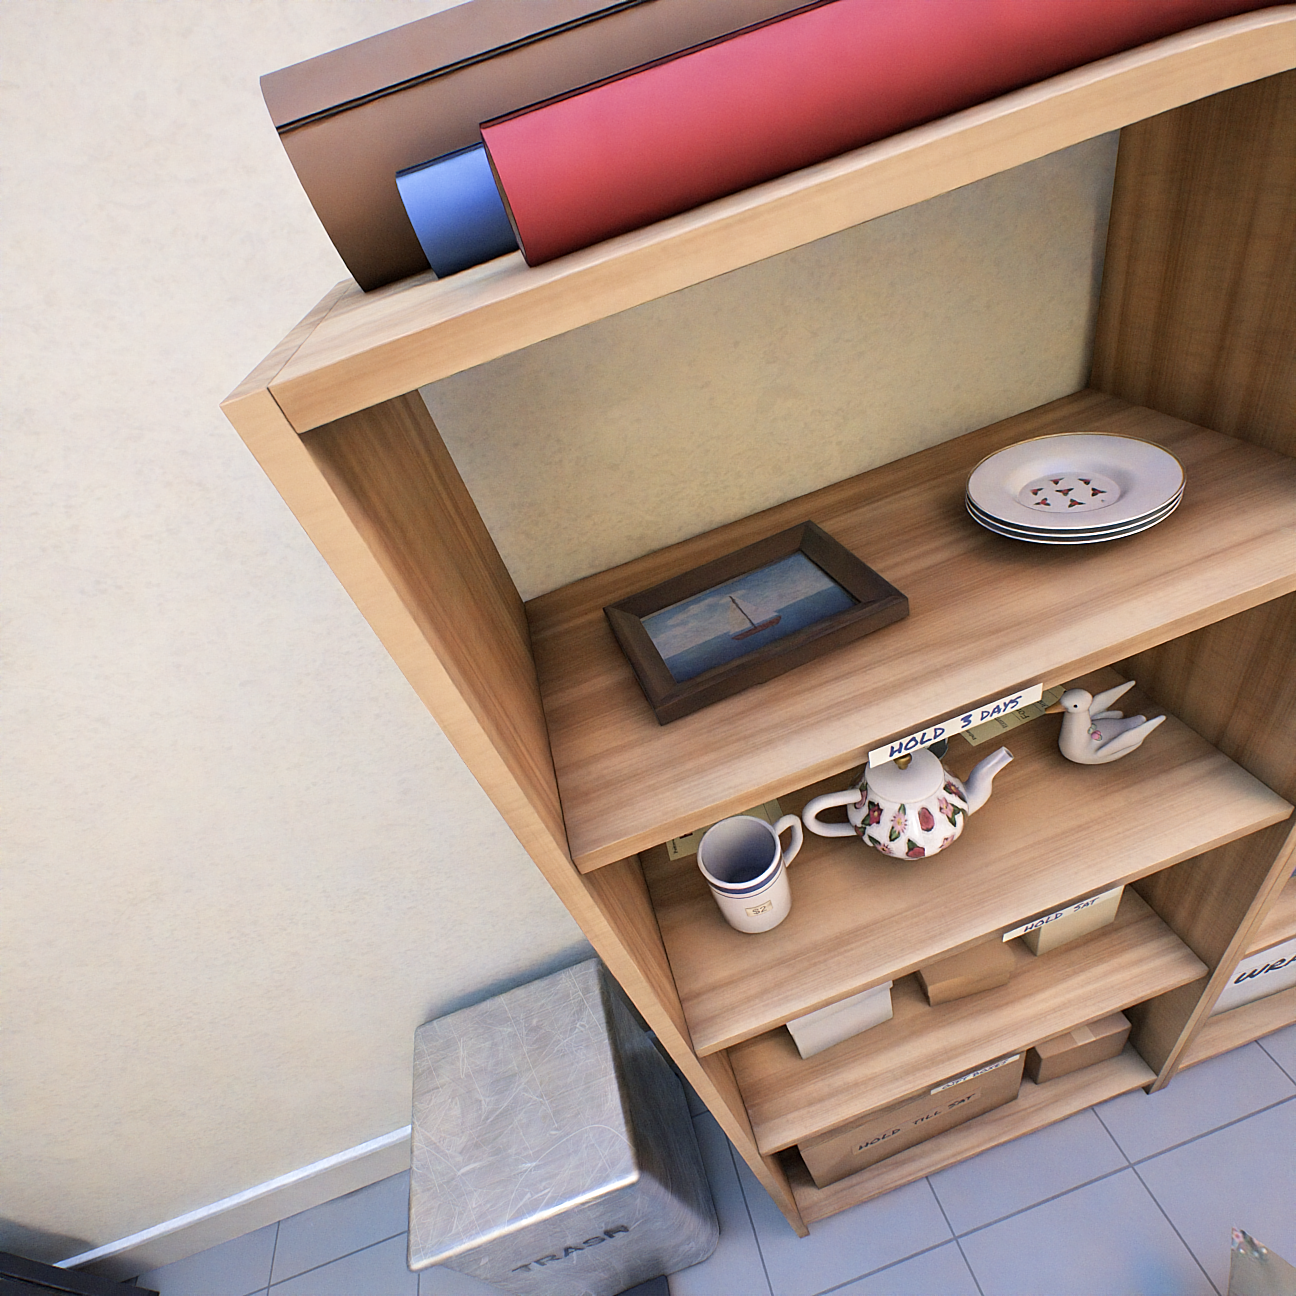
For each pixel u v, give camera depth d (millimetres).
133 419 525
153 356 505
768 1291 1091
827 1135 966
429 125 323
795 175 264
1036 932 891
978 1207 1097
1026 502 543
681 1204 975
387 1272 1252
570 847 435
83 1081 979
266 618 644
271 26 422
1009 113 241
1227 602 440
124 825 740
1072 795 714
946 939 642
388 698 729
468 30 318
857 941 664
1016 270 626
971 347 659
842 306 607
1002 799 734
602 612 626
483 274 296
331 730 735
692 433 642
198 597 617
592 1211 844
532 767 424
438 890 925
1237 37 244
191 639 638
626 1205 862
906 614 504
